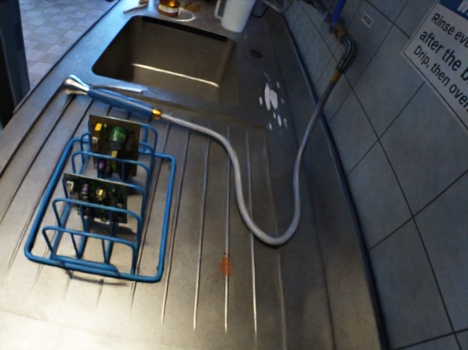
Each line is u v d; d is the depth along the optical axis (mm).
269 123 717
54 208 352
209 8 1167
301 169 641
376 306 349
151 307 369
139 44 1025
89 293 353
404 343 291
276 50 1034
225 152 618
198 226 479
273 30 1129
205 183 539
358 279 390
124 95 643
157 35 1000
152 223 456
